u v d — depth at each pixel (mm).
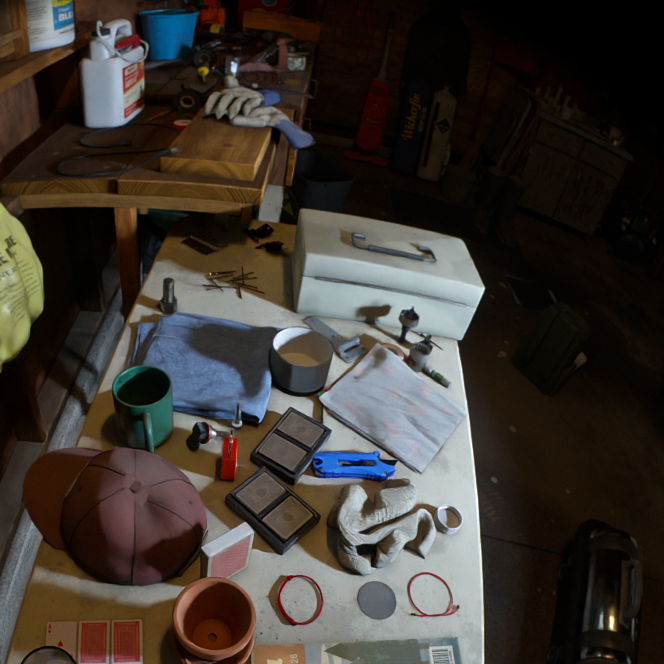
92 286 1720
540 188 2378
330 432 807
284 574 739
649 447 1891
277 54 1164
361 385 874
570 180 2238
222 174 884
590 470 1798
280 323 932
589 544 1447
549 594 1582
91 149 956
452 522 776
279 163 1247
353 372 888
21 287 904
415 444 830
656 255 2447
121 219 986
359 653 694
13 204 925
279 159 1234
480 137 2479
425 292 860
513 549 1636
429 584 743
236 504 756
